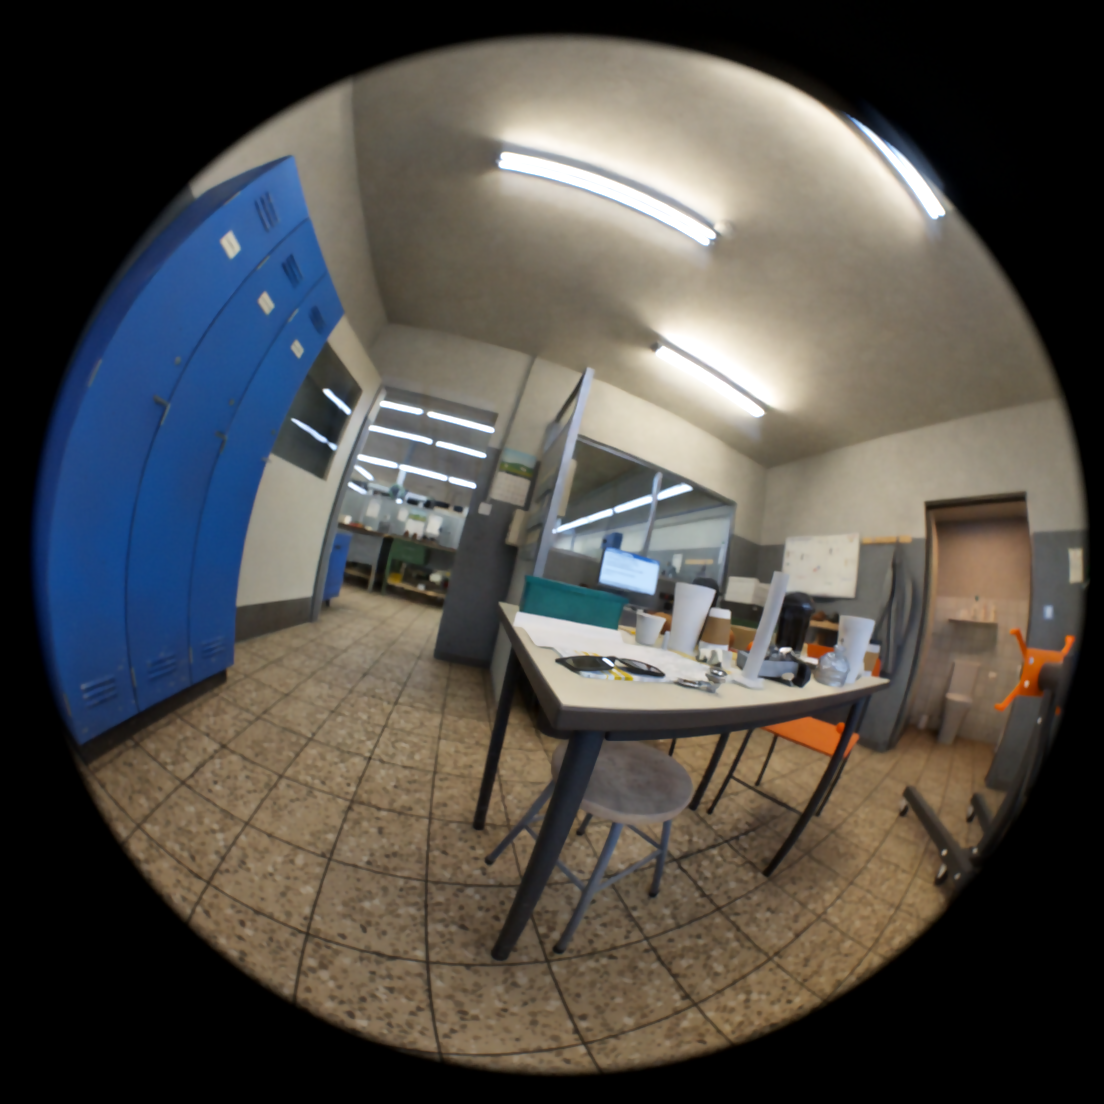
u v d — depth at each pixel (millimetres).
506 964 214
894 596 1425
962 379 573
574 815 275
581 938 313
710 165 457
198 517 529
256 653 1090
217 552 653
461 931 286
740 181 483
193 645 526
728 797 968
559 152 557
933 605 1443
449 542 4829
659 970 193
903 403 1199
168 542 404
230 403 529
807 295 965
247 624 1129
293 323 640
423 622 3123
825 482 2346
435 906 340
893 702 1225
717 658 458
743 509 3043
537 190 815
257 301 413
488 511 2284
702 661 491
